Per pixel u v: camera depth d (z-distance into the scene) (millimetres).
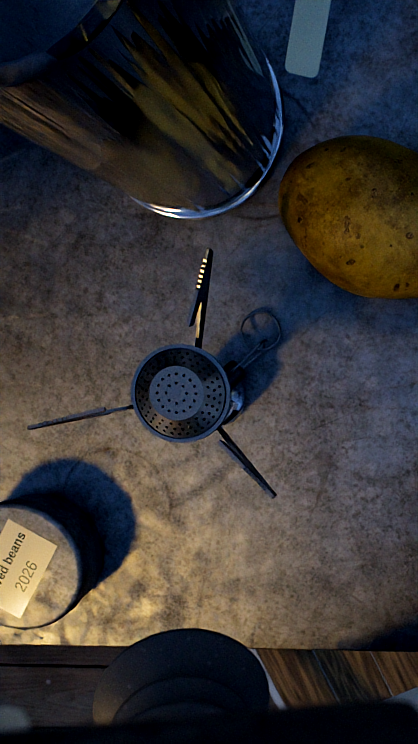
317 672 1214
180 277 366
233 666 94
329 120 347
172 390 293
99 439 386
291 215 306
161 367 293
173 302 369
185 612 405
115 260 365
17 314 373
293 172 304
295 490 388
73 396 381
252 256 362
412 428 378
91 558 382
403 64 341
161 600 404
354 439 381
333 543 393
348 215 290
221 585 401
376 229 291
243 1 338
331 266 308
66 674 1390
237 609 404
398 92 344
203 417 297
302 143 350
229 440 303
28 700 1405
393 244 295
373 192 286
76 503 394
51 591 370
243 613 404
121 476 390
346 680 1215
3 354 378
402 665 1205
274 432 381
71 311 372
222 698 89
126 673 91
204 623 406
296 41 340
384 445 381
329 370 373
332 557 395
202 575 400
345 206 289
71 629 410
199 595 403
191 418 295
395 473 384
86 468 389
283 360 373
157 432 301
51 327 374
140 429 384
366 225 290
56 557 366
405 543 392
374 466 383
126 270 366
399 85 343
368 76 343
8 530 363
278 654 1209
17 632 412
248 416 380
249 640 408
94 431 385
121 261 365
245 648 96
